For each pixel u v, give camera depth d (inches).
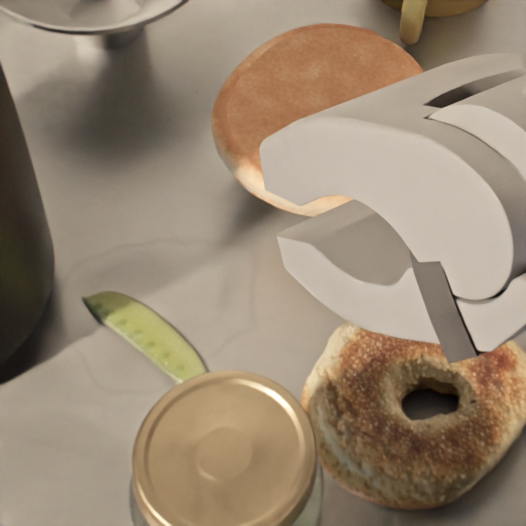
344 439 23.61
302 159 17.23
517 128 15.01
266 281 26.76
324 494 24.32
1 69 21.83
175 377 25.27
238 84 26.90
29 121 28.63
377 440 23.70
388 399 24.27
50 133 28.49
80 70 29.51
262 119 26.42
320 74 27.47
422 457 23.71
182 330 26.02
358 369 24.45
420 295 16.13
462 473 23.69
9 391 25.08
